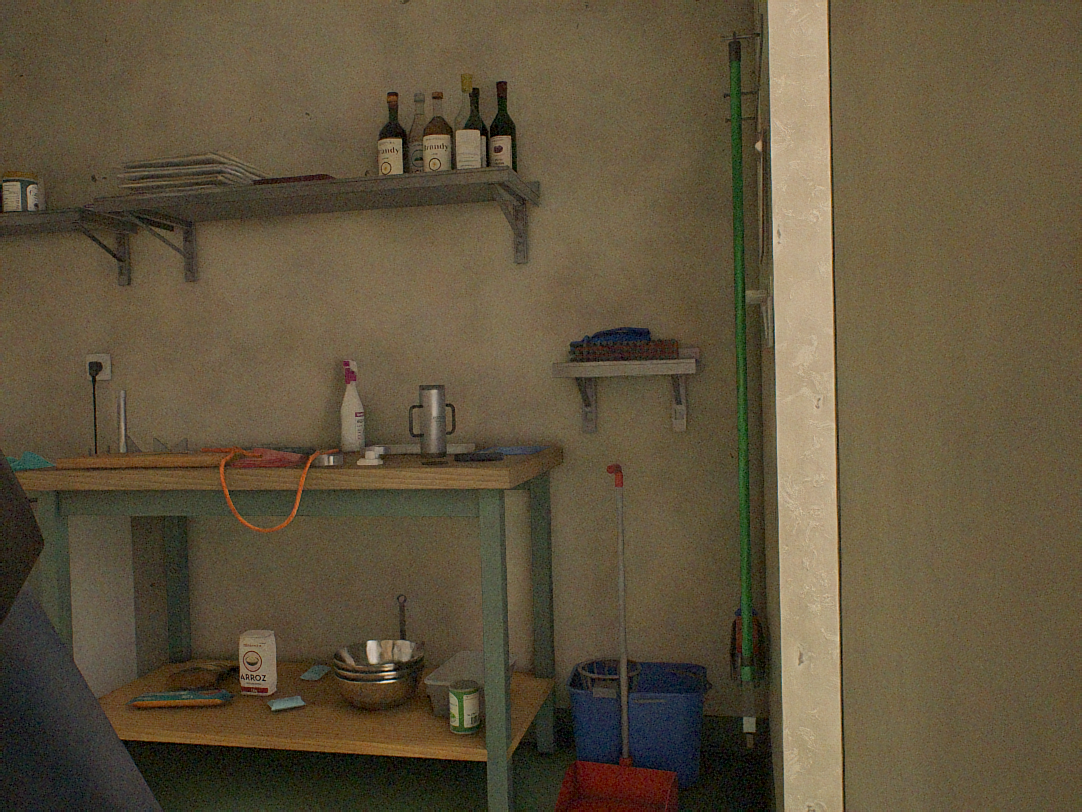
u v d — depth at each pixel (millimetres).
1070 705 176
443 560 2826
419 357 2821
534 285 2740
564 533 2745
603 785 2384
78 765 76
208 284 2962
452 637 2828
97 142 3029
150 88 2982
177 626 2923
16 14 3077
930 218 294
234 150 2928
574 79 2695
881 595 416
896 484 369
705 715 2674
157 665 3045
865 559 468
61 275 3073
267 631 2614
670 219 2650
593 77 2683
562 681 2761
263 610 2958
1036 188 189
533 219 2734
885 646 407
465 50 2760
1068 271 172
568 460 2735
